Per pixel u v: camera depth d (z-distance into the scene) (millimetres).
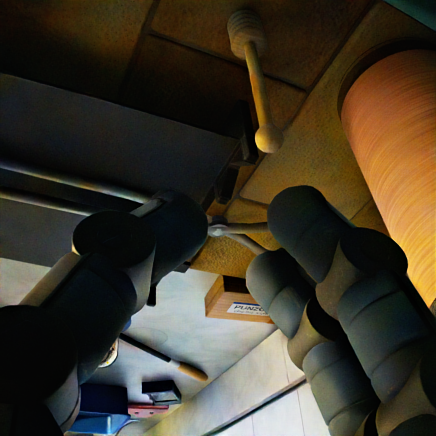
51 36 253
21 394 65
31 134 262
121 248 96
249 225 332
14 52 258
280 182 368
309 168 358
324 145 340
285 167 355
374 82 258
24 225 326
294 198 107
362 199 393
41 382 68
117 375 859
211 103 302
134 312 104
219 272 467
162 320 683
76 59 267
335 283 96
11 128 256
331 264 98
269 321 640
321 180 370
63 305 81
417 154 218
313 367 103
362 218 415
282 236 107
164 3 245
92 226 99
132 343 716
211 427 871
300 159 349
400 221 222
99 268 89
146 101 296
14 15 239
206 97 298
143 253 96
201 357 811
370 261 92
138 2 243
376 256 93
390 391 77
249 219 403
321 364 102
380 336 81
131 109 255
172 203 111
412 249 212
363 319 86
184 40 266
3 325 73
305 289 115
